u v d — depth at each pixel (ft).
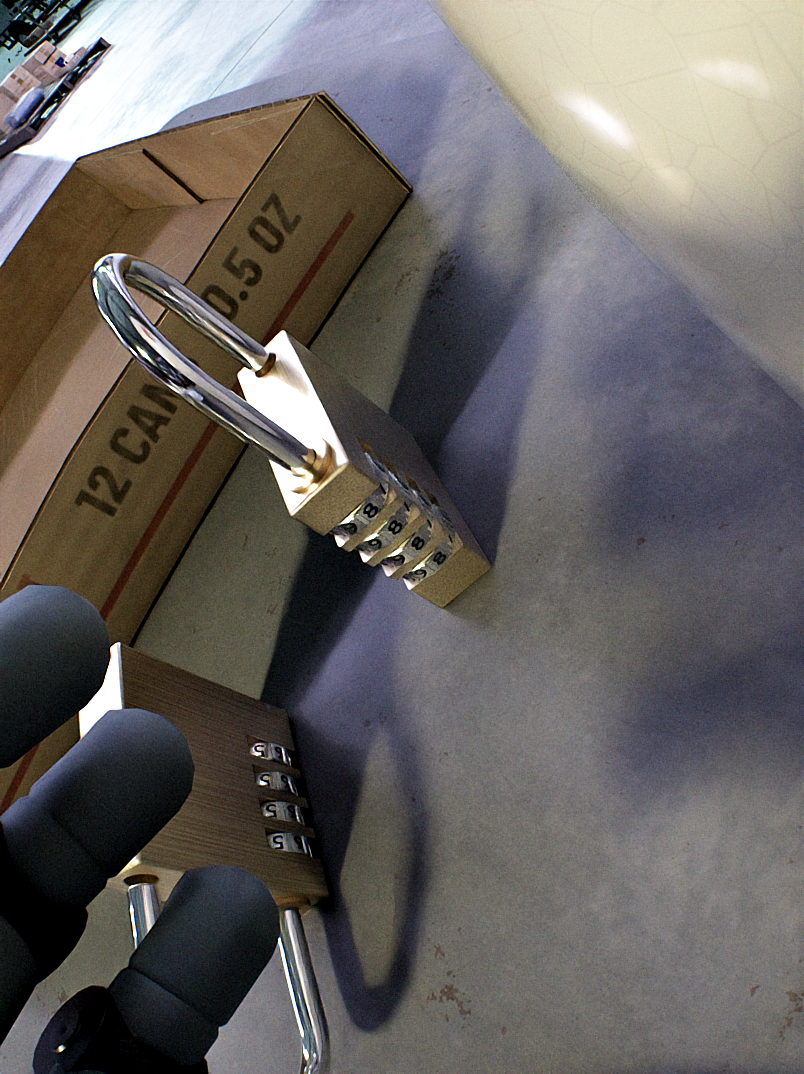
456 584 0.593
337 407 0.556
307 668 0.663
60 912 0.253
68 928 0.252
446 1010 0.467
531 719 0.526
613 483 0.564
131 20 18.785
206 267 0.752
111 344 1.171
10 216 14.358
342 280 0.853
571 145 0.218
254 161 0.966
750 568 0.478
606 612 0.526
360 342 0.808
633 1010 0.403
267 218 0.774
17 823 0.256
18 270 1.320
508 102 0.248
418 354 0.747
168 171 1.156
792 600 0.454
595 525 0.559
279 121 0.832
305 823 0.597
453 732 0.556
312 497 0.493
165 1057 0.240
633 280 0.630
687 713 0.465
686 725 0.462
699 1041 0.373
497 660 0.560
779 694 0.436
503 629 0.568
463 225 0.794
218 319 0.543
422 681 0.590
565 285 0.673
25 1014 0.698
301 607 0.698
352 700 0.621
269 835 0.551
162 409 0.767
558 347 0.648
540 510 0.592
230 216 0.762
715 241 0.195
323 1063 0.455
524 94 0.214
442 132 0.902
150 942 0.264
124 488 0.765
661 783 0.456
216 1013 0.257
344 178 0.813
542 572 0.569
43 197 13.089
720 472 0.517
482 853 0.504
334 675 0.643
